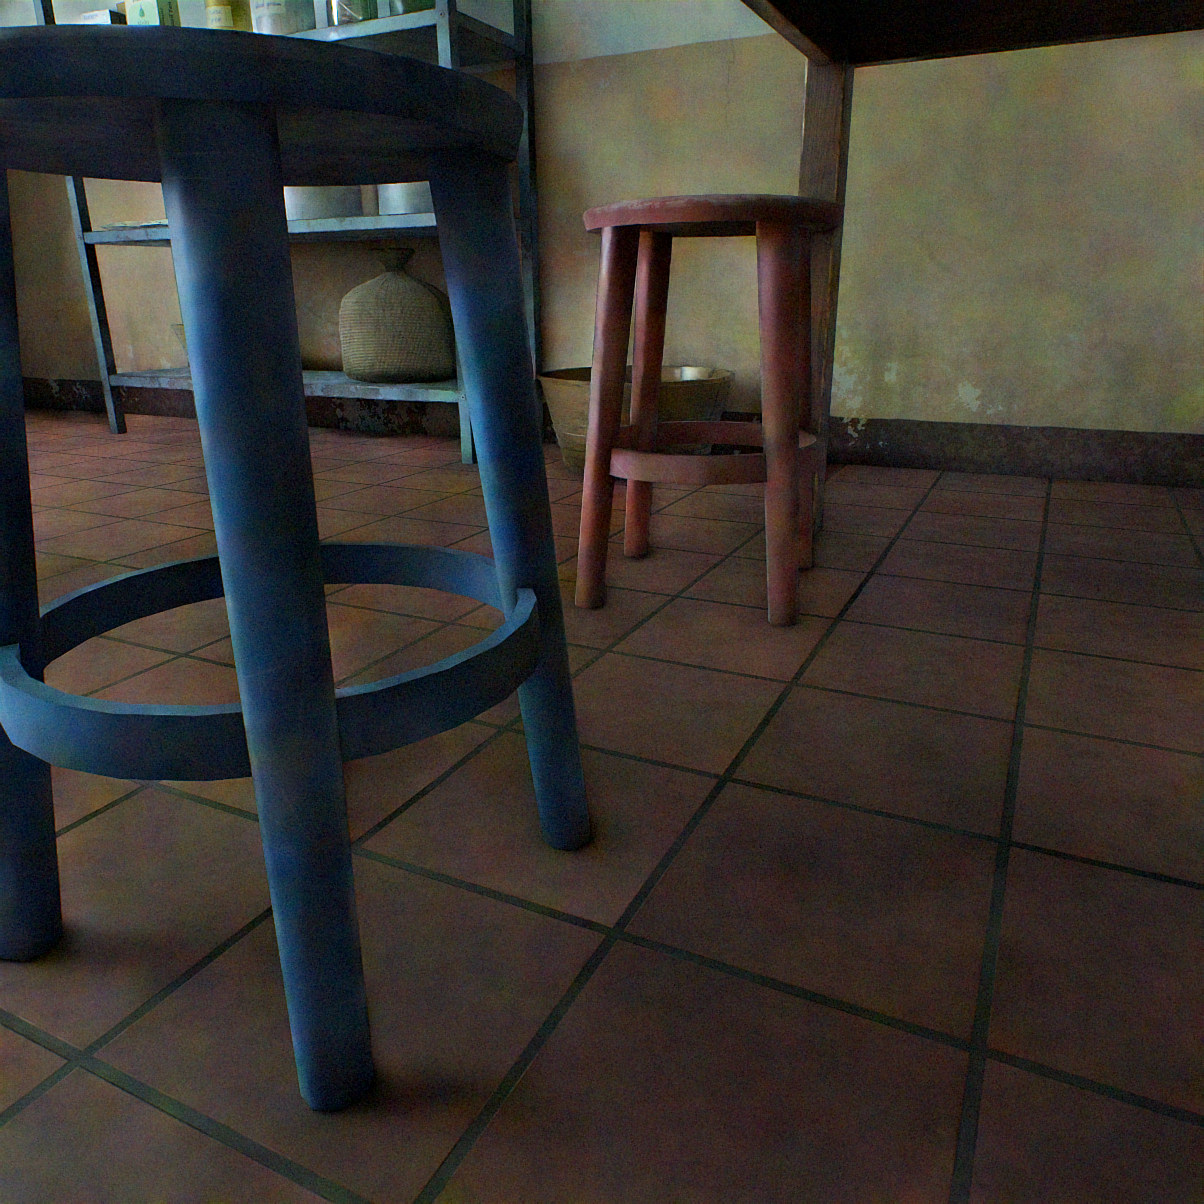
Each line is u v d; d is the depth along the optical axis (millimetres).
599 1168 394
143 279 2751
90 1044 462
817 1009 479
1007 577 1191
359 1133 411
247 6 2083
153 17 2106
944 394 1849
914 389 1872
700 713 816
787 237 927
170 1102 428
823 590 1147
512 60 2045
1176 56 1534
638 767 725
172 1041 463
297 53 324
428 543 1382
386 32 1809
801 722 797
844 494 1683
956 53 1148
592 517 1056
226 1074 443
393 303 2062
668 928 541
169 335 2771
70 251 2855
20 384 448
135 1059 452
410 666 926
